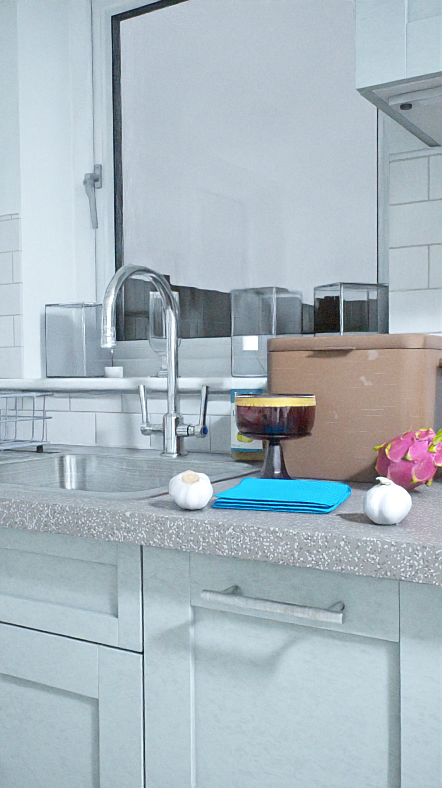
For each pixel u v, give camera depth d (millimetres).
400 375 1132
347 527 839
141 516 935
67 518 996
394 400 1137
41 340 1941
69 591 1063
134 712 1001
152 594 980
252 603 854
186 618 954
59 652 1066
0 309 1918
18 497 1061
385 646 831
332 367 1182
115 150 2008
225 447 1593
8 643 1117
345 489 1018
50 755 1091
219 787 946
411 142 1383
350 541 796
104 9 1983
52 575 1079
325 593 856
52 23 1965
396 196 1391
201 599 942
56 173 1981
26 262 1897
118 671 1012
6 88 1894
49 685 1078
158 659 978
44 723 1095
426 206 1364
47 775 1095
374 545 783
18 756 1124
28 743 1113
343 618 803
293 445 1218
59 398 1826
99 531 969
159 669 978
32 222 1913
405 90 1082
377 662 836
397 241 1393
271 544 844
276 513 924
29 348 1908
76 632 1049
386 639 822
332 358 1182
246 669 921
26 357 1900
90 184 1962
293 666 889
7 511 1052
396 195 1391
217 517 903
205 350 1855
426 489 1096
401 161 1384
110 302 1360
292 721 892
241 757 929
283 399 1097
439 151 1349
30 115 1905
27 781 1116
